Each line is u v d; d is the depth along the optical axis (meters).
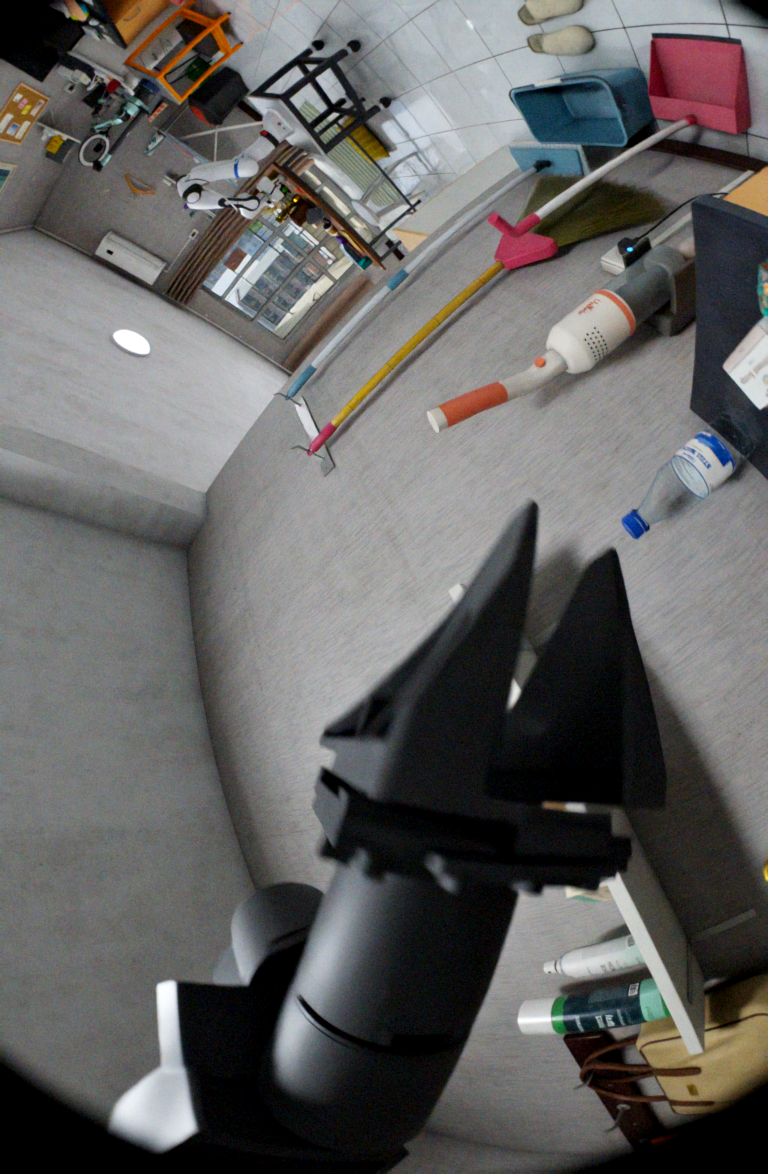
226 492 1.270
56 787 0.524
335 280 3.792
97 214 1.891
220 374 2.871
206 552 1.261
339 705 0.682
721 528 0.356
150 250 2.524
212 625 1.100
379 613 0.676
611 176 0.537
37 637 0.709
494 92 0.641
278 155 2.178
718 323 0.225
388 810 0.054
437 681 0.063
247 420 2.697
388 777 0.052
